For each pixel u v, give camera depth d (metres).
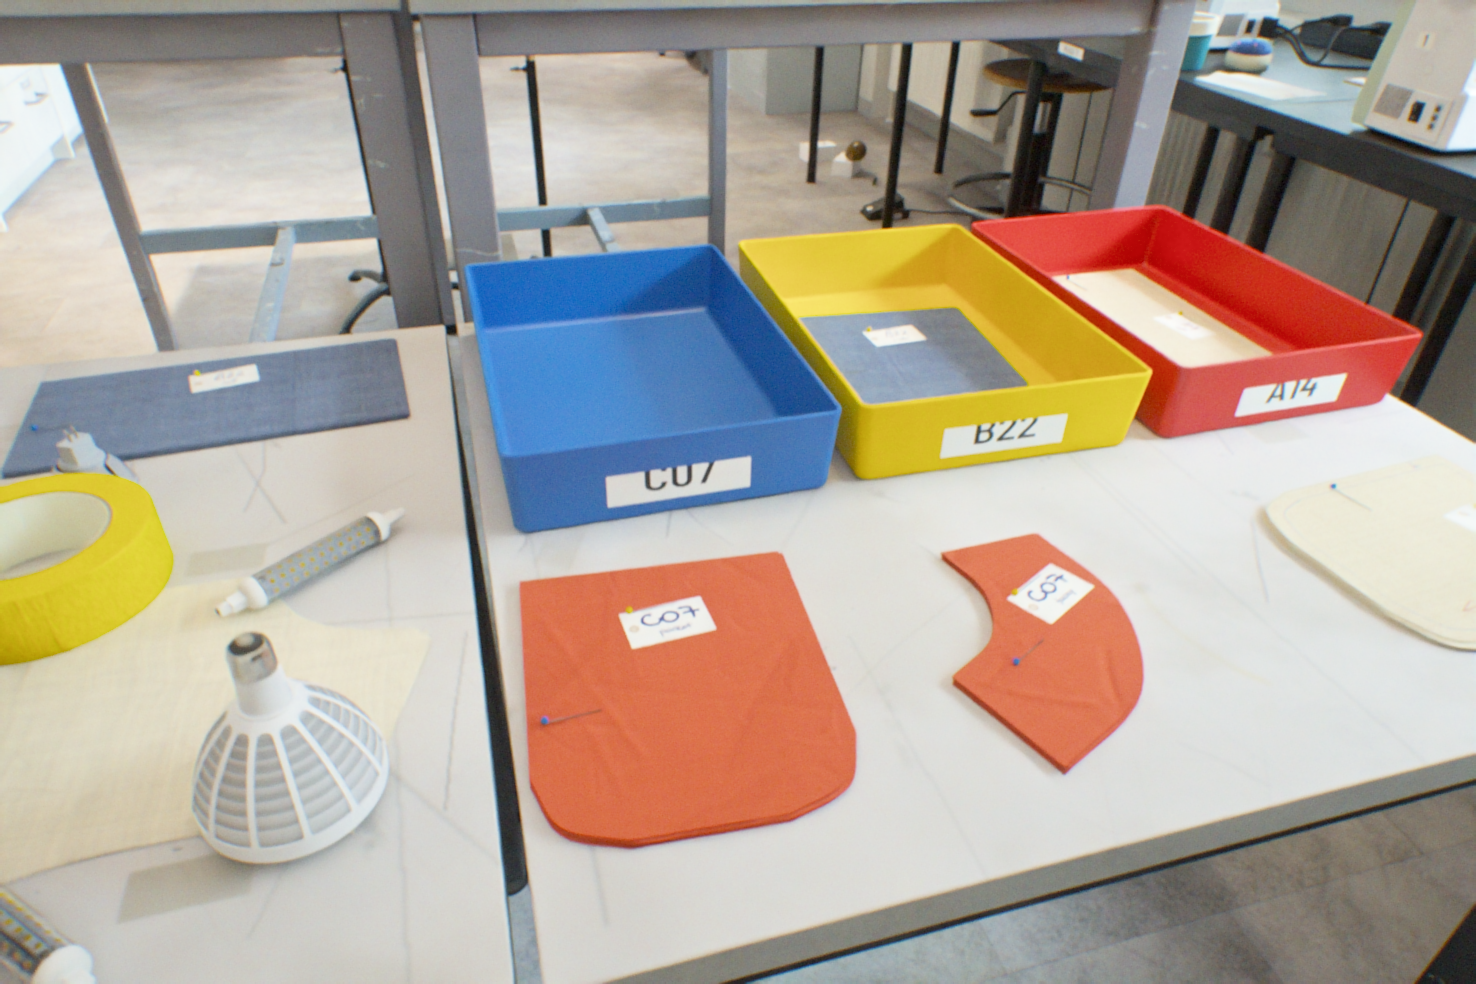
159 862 0.401
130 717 0.463
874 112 4.457
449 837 0.413
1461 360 1.964
